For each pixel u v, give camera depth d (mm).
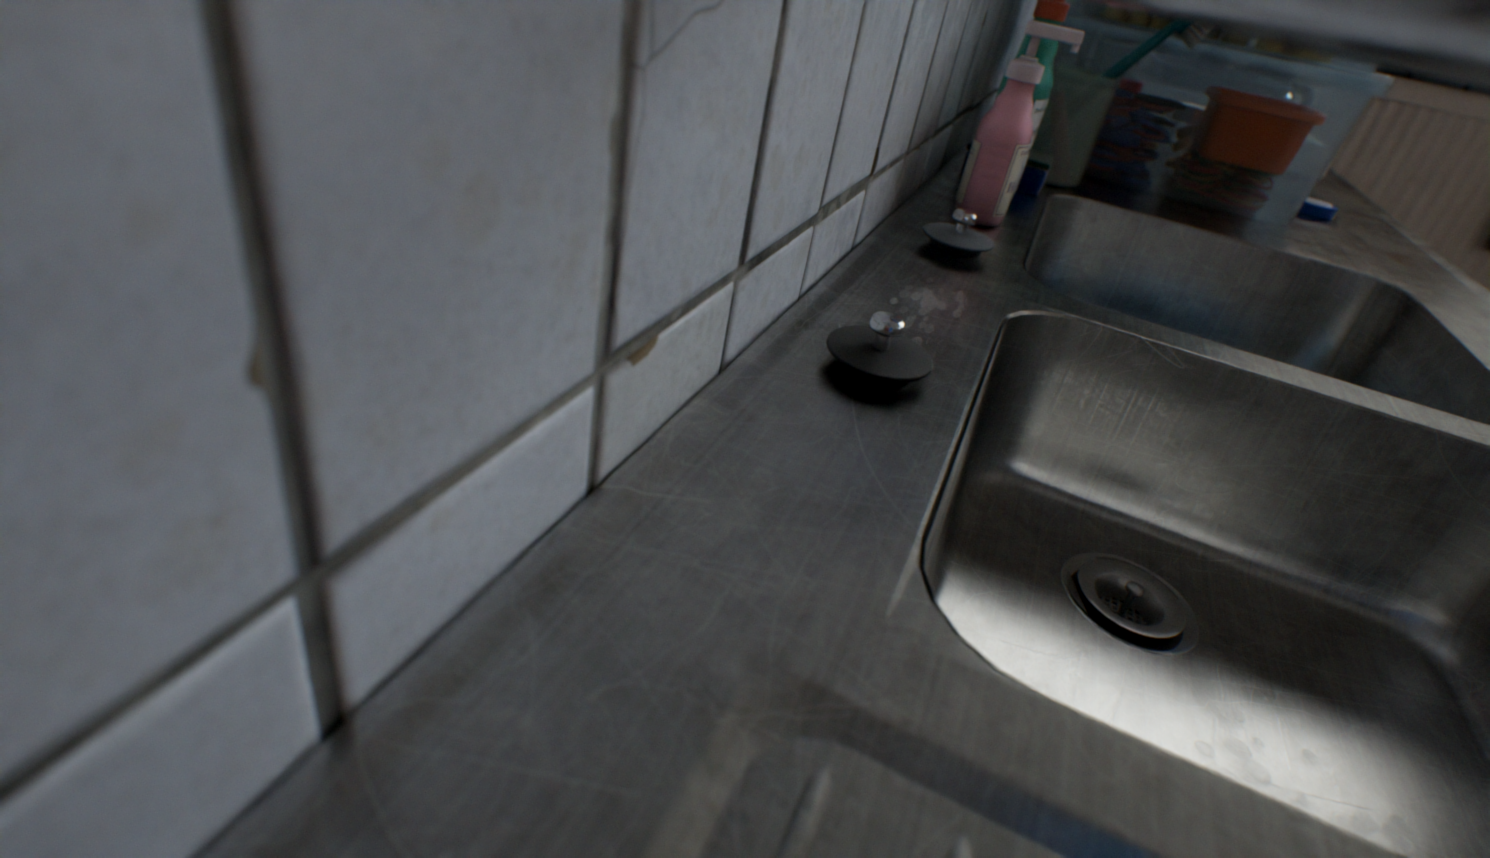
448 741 209
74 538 127
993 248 676
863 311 508
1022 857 214
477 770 204
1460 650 510
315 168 145
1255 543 566
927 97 688
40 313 111
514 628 244
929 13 580
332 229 153
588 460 303
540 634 244
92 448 124
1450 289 824
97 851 152
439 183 175
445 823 191
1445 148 1849
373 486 190
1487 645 497
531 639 242
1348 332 834
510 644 239
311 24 134
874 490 340
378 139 156
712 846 203
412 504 210
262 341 149
